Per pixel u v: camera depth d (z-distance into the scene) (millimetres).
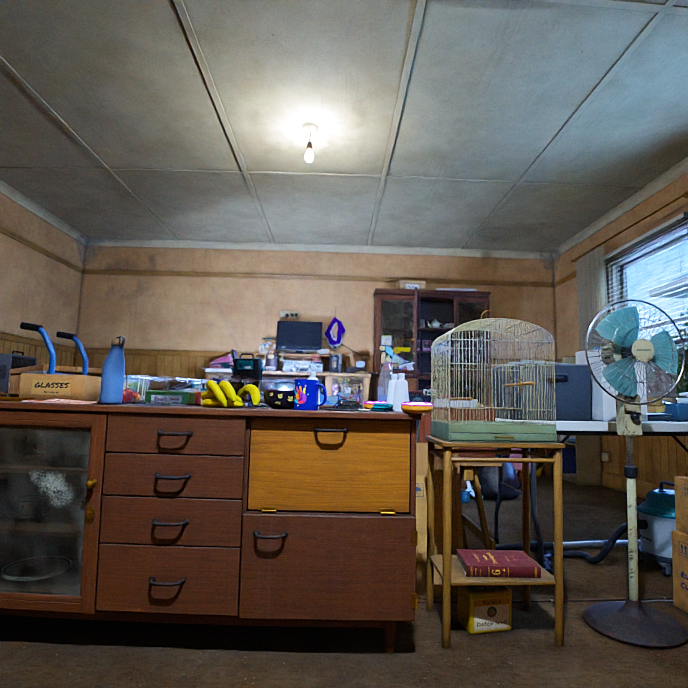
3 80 2790
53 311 5172
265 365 5190
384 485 1491
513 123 3180
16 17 2299
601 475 4672
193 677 1305
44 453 1776
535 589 2006
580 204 4442
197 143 3535
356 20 2332
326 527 1449
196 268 5806
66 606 1394
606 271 4683
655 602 1857
